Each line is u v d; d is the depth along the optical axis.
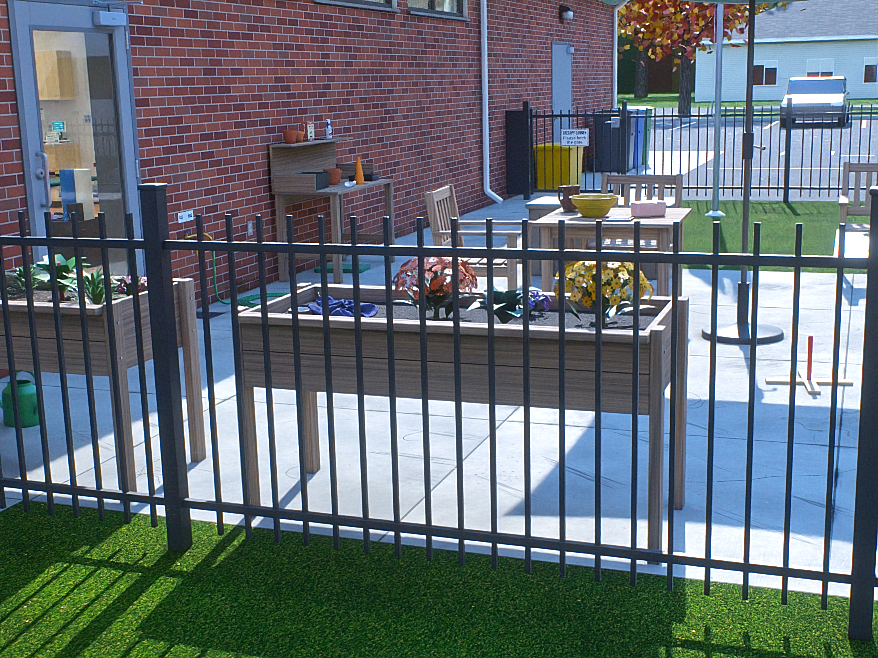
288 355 4.241
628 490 4.632
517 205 15.240
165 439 4.064
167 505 4.121
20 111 6.759
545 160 15.768
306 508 3.956
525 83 16.665
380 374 4.128
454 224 3.556
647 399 3.811
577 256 3.439
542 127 17.652
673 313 3.381
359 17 11.177
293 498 4.644
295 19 9.943
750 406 3.360
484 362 3.982
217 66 8.794
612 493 4.603
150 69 7.978
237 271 9.227
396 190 12.275
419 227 3.597
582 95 20.006
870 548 3.303
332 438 3.860
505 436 5.377
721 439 5.246
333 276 9.609
